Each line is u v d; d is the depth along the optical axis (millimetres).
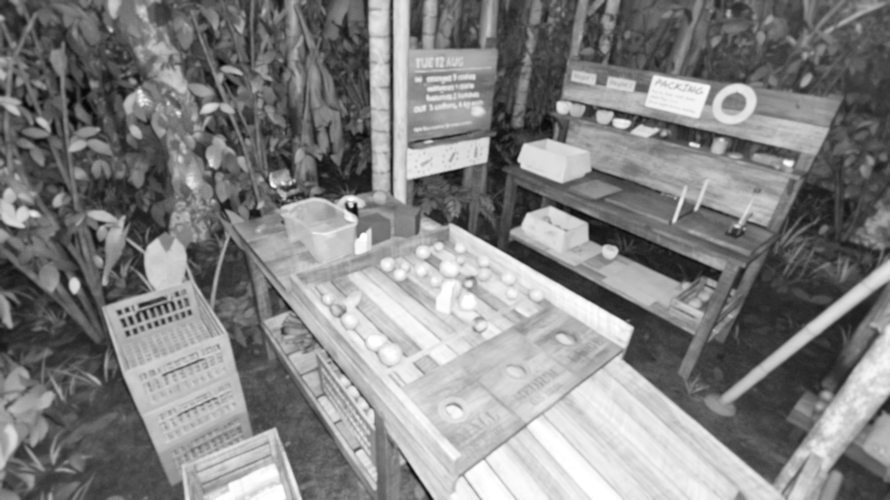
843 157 3163
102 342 2400
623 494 1211
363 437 1582
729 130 2388
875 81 5278
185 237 2541
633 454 1236
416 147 2495
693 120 2514
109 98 2500
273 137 2892
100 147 2005
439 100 2539
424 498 1780
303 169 3572
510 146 4415
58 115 2357
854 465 2027
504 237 3291
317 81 3039
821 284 3149
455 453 996
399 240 1982
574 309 1587
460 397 1238
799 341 1959
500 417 1185
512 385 1289
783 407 2316
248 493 1661
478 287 1732
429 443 1060
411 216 1942
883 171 3248
